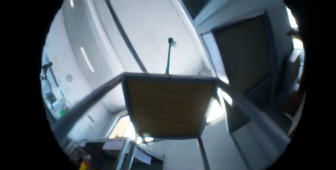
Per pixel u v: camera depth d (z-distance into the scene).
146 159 0.758
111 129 2.402
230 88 0.338
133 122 0.545
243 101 0.240
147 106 0.534
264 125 0.134
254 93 0.655
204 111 0.567
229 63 0.402
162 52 2.442
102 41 2.191
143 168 0.907
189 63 2.986
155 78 0.437
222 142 0.869
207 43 0.436
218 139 0.942
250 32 0.341
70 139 1.076
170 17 2.438
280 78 0.636
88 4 1.580
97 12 2.076
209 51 0.469
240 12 0.128
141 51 2.782
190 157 0.889
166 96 0.512
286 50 0.501
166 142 1.306
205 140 1.035
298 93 0.197
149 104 0.529
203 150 0.502
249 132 0.743
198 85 0.495
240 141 0.728
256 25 0.322
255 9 0.087
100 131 2.550
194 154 0.908
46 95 0.767
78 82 2.491
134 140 0.547
